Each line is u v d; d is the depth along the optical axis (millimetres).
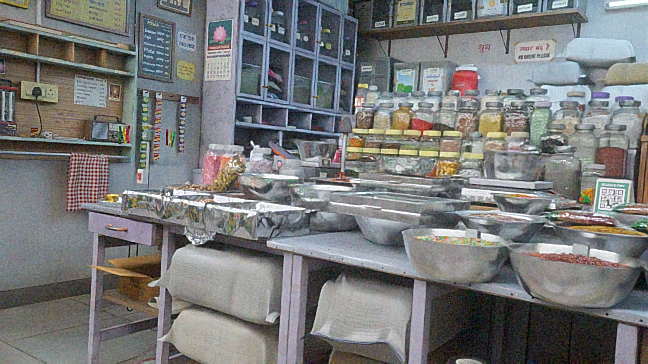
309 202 1865
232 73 3786
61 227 3234
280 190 2028
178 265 1839
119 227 2109
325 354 1978
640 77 3657
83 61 3251
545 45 4314
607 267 1006
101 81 3347
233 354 1734
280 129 4183
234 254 1760
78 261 3334
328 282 1556
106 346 2555
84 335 2682
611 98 3731
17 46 2961
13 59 2950
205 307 1860
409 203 1417
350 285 1508
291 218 1705
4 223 2986
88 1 3245
